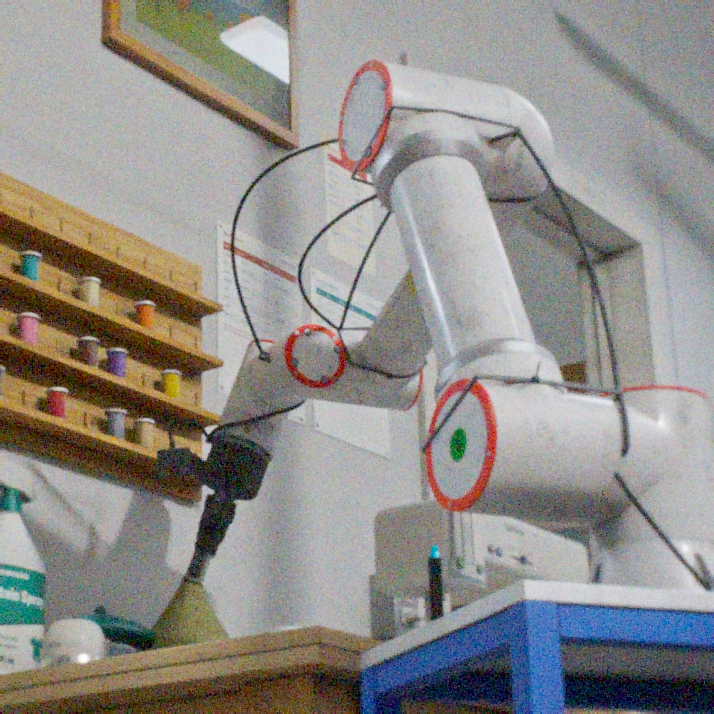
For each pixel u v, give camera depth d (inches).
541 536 94.67
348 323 110.93
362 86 68.98
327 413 106.58
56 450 85.75
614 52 157.95
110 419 87.99
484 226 63.52
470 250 62.38
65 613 84.44
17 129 90.08
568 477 56.81
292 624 98.78
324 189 112.59
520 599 50.27
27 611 77.24
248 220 104.86
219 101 103.94
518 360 58.39
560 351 223.35
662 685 63.77
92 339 87.62
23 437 84.12
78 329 89.20
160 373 92.73
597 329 151.94
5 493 79.30
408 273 76.96
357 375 80.04
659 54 167.03
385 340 78.73
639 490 57.87
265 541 98.62
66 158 92.67
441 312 61.48
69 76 94.51
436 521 87.56
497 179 69.10
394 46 124.76
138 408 91.51
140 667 67.60
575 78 149.40
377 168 66.89
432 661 55.86
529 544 93.38
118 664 68.41
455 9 134.05
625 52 160.11
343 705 65.10
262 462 81.72
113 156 95.91
